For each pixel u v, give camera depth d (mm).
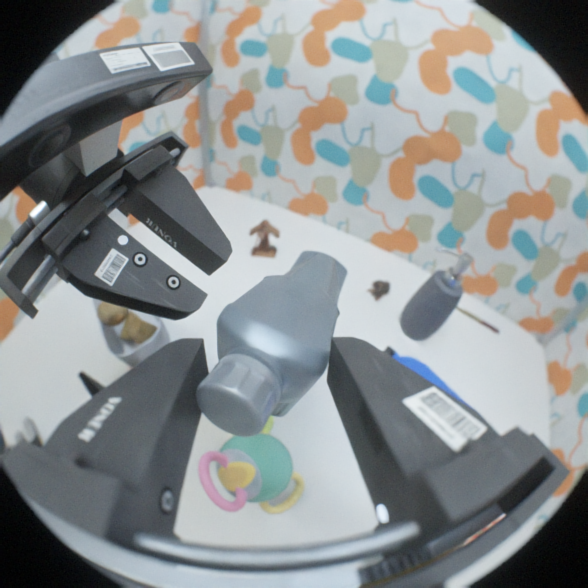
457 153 338
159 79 57
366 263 541
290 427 292
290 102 439
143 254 99
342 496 229
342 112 406
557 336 366
